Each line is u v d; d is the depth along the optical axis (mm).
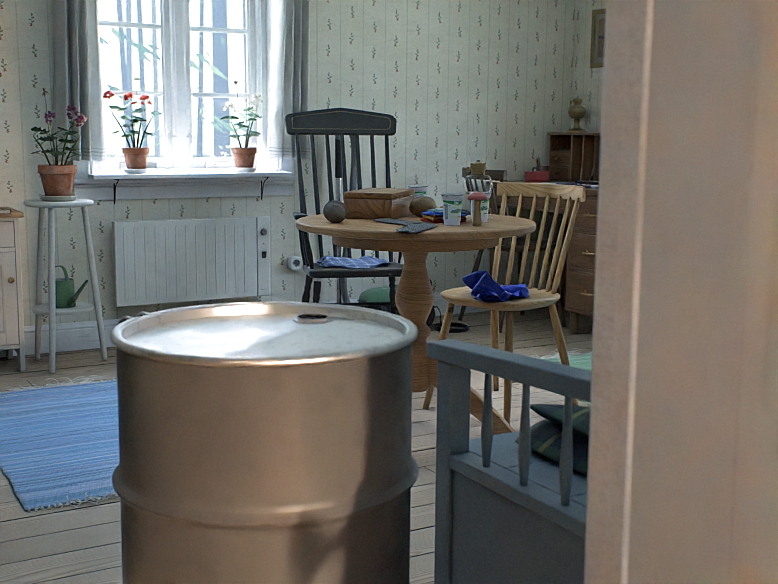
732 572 1023
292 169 5363
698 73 1041
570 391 1577
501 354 1768
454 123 5826
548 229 6248
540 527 1685
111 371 4530
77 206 4472
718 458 1034
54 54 4697
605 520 1305
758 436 974
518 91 6008
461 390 1890
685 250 1073
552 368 1635
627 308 1225
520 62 5988
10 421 3742
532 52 6020
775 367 961
